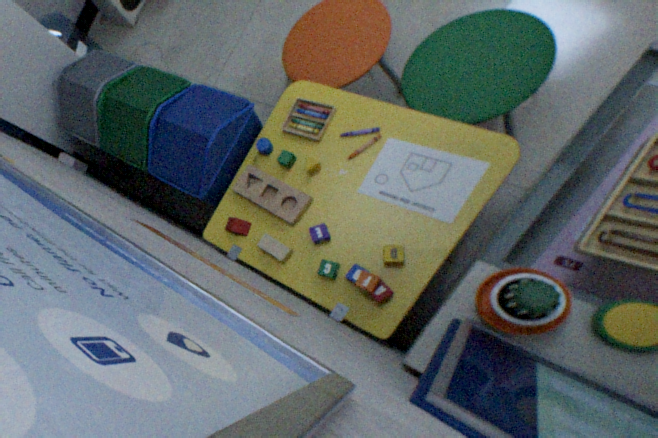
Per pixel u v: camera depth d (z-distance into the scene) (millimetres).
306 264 1208
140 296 290
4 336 145
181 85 1473
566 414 540
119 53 2273
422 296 1466
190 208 1964
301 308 942
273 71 1820
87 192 972
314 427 195
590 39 1323
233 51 1926
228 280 726
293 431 171
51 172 994
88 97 1508
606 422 550
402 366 854
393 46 1590
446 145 1063
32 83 1580
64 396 129
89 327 191
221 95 1315
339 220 1174
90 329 190
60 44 1579
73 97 1561
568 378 637
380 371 609
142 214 1216
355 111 1180
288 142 1268
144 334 220
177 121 1295
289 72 1509
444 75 1265
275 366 296
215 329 310
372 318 1110
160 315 270
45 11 2184
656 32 1259
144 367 180
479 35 1233
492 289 713
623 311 626
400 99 1560
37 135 1712
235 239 1325
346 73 1406
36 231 317
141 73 1468
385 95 1586
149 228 871
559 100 1341
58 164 1477
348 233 1159
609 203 638
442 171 1062
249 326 366
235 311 374
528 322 639
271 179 1253
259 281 1065
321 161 1214
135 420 136
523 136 1373
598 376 647
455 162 1050
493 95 1201
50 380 133
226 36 1952
